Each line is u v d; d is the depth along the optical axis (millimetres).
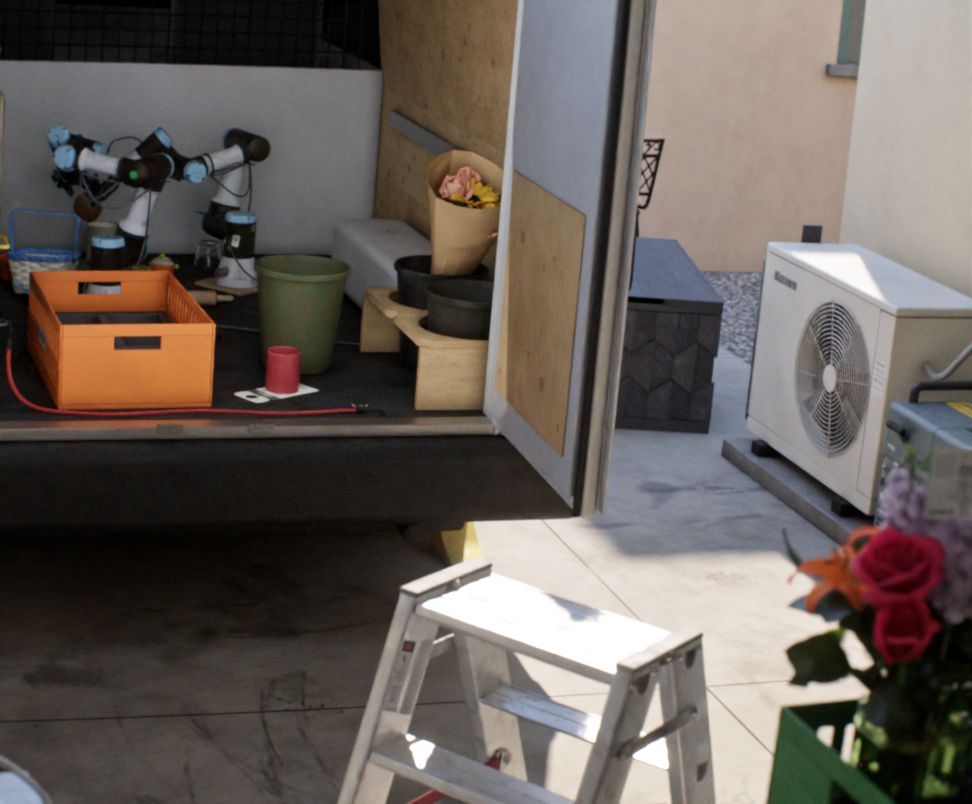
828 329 6432
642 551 5637
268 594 5102
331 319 5010
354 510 4634
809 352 6188
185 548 5364
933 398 5727
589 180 3991
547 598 3170
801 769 2068
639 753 3163
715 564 5580
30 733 4210
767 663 4923
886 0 6465
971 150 5997
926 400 5722
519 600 3152
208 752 4210
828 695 4757
